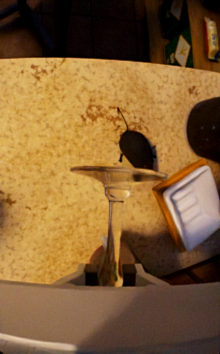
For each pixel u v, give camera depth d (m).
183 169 0.279
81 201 0.255
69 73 0.224
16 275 0.241
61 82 0.223
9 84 0.204
